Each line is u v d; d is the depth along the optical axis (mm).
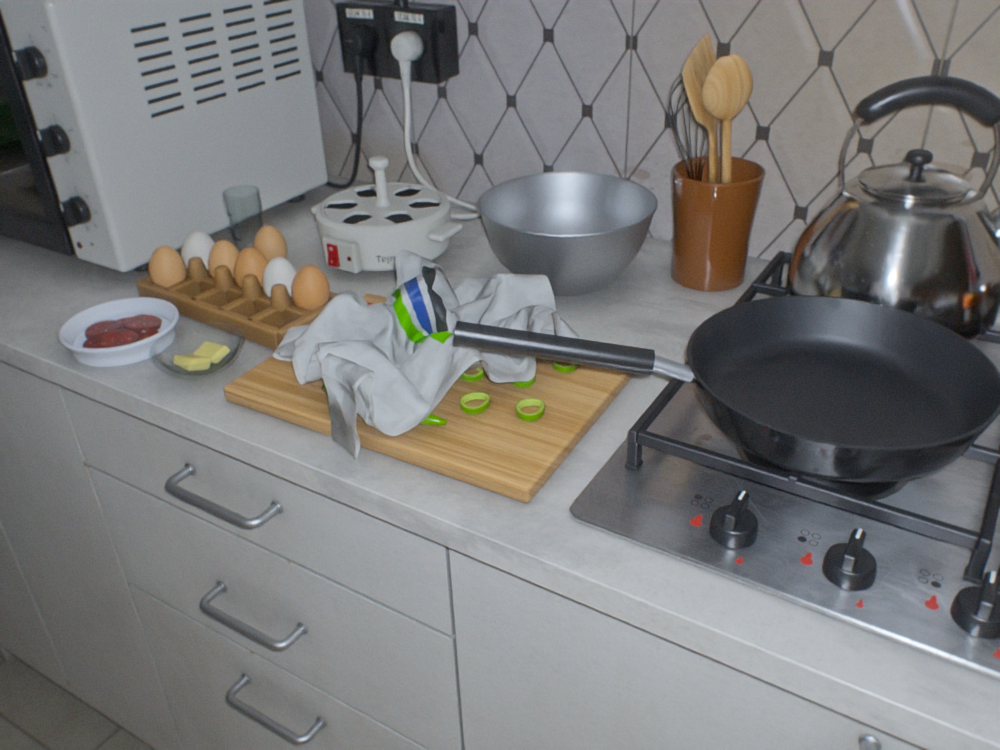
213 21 1096
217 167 1158
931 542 659
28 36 960
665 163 1130
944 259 785
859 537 622
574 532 687
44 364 950
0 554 1405
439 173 1333
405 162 1359
